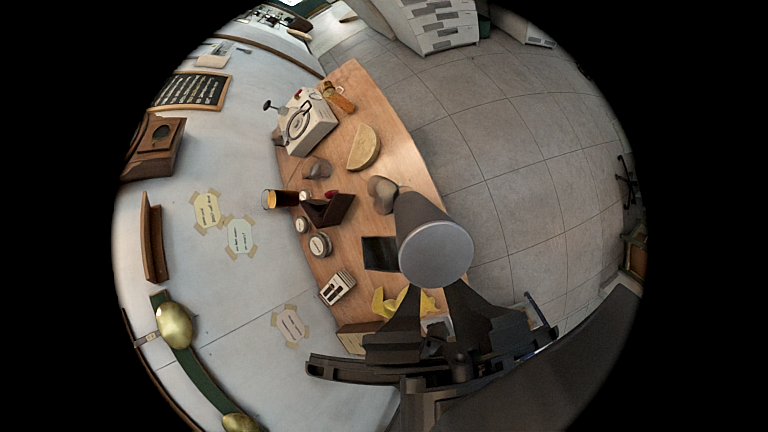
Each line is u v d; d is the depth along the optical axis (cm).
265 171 51.9
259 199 47.8
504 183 91.9
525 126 70.4
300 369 38.9
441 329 36.7
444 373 6.2
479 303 8.8
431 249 9.6
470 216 108.5
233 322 28.7
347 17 70.6
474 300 9.1
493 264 106.8
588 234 58.5
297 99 37.2
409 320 8.2
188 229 23.2
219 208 33.5
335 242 51.0
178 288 17.1
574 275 70.3
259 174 49.1
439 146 106.0
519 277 98.2
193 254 23.8
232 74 27.7
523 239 92.9
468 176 102.7
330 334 56.0
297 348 42.2
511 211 93.8
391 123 35.9
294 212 57.0
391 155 38.0
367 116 37.9
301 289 53.3
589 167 44.3
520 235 93.6
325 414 34.5
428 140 108.2
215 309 25.5
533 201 83.8
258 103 48.9
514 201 91.3
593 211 51.6
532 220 86.9
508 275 102.4
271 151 55.7
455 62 73.8
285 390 30.3
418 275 10.4
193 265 23.1
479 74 70.2
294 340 42.6
